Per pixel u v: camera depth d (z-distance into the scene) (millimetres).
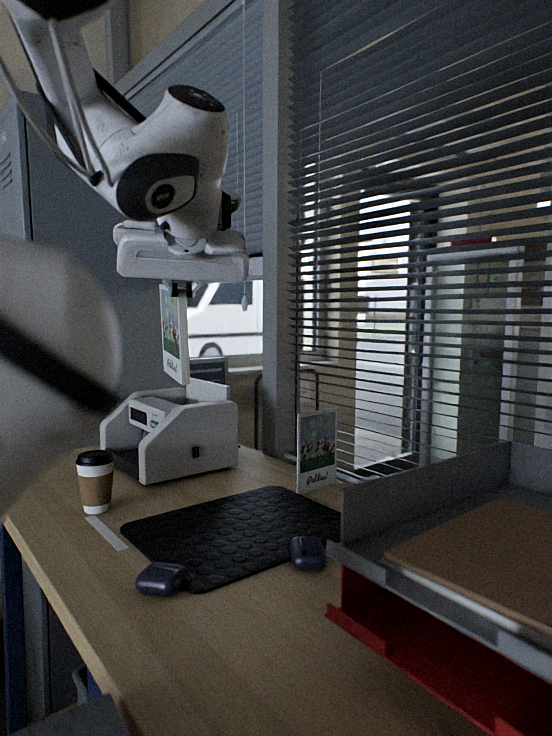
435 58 918
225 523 882
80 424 224
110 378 235
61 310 206
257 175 1328
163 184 594
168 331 929
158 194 600
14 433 204
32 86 1867
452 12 867
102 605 650
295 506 958
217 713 480
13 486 221
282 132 1228
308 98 1155
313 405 2839
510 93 814
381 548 516
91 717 455
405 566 461
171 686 513
